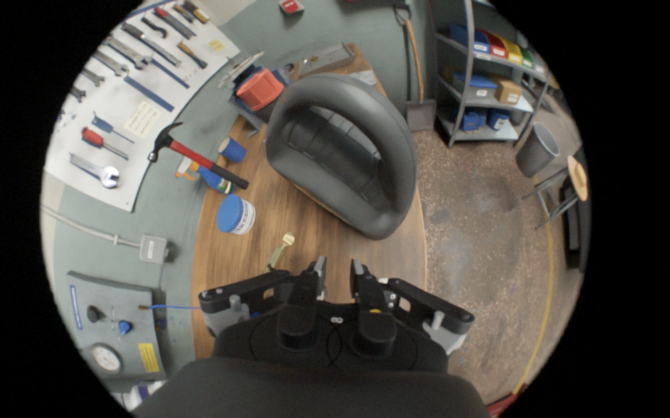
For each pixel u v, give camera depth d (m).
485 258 0.686
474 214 0.809
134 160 0.264
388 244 0.270
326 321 0.053
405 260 0.248
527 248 0.471
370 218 0.194
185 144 0.447
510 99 0.326
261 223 0.424
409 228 0.261
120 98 0.145
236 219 0.382
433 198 0.997
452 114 0.924
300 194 0.393
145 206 0.317
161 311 0.298
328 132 0.135
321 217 0.348
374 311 0.050
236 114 0.677
